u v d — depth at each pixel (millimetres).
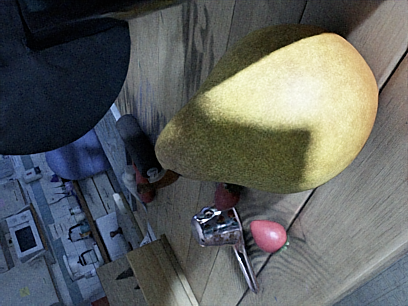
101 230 4378
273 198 326
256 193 351
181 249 703
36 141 110
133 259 762
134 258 763
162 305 730
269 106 162
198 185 490
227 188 363
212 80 178
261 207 352
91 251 4489
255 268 416
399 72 177
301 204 291
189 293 744
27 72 102
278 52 166
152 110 556
